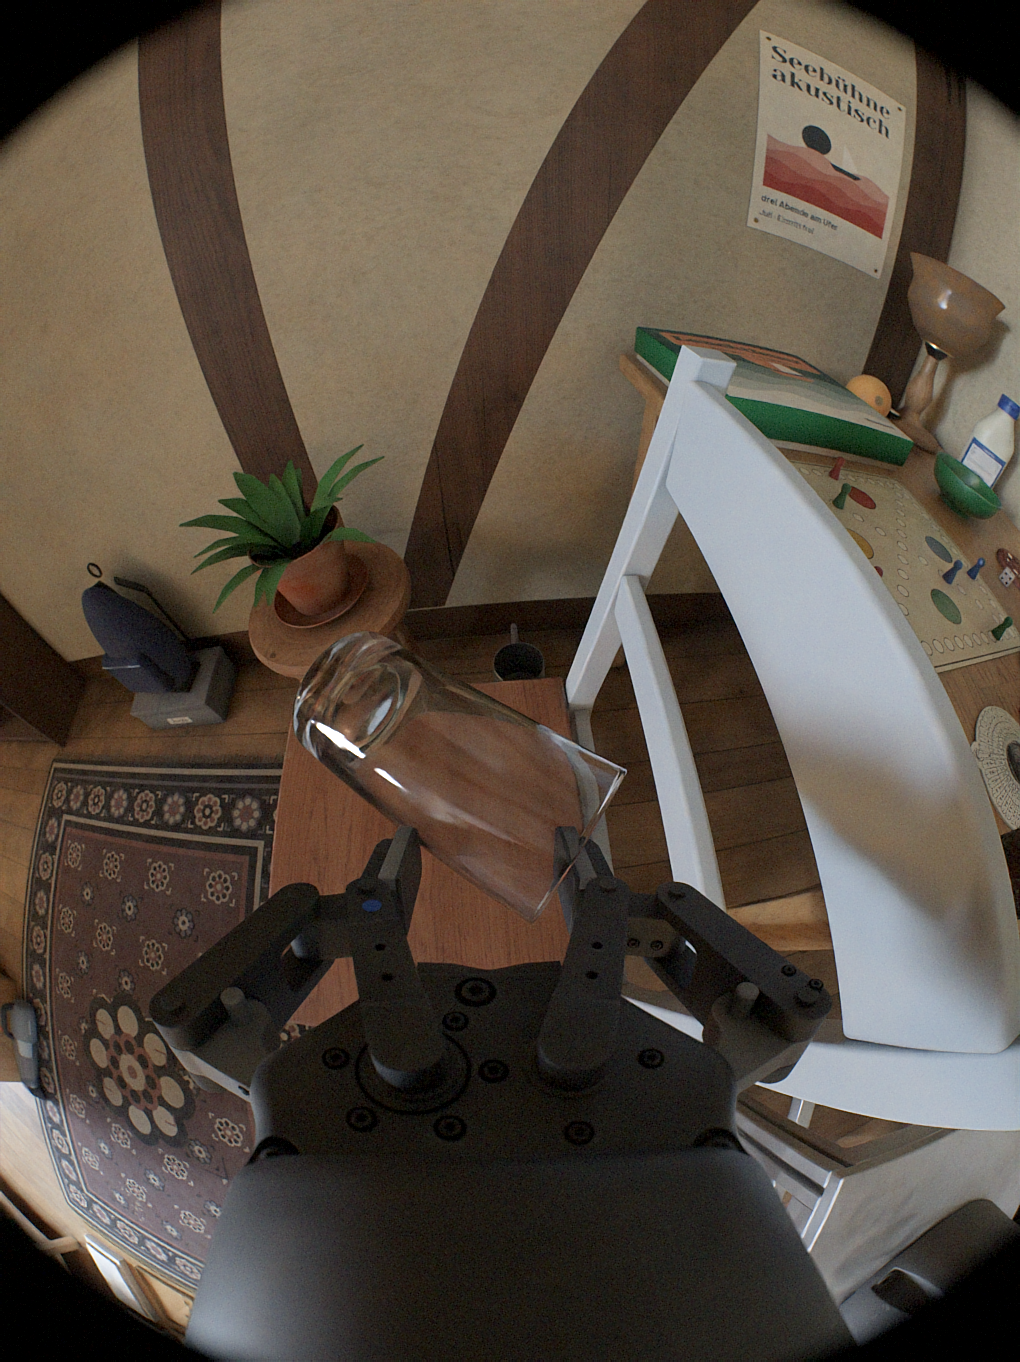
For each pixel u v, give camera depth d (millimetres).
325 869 430
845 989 108
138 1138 328
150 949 669
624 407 654
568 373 598
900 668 101
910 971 79
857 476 347
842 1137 398
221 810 891
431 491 779
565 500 825
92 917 677
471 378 594
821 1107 468
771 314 475
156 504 665
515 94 189
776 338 512
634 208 352
